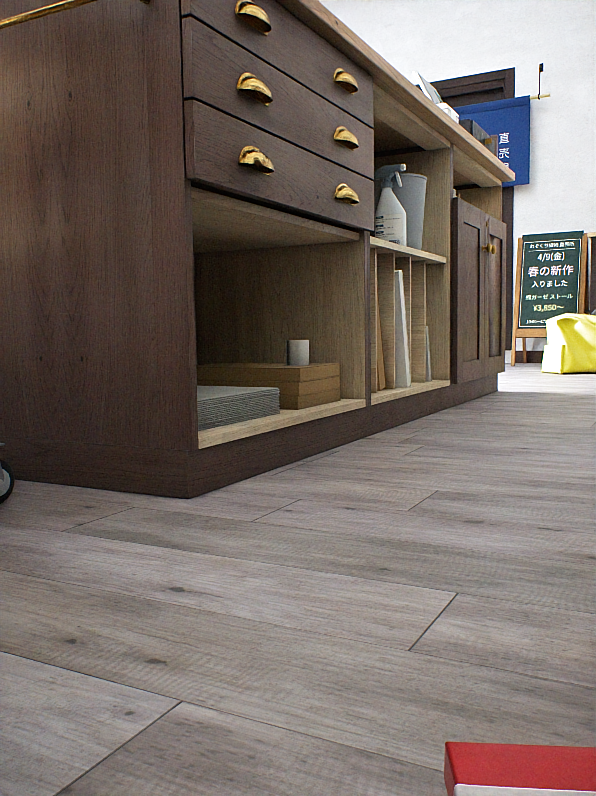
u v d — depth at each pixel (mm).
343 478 1323
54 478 1310
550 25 5192
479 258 2651
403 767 447
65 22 1206
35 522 1047
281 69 1339
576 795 316
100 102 1186
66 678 570
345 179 1600
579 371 4094
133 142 1162
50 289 1274
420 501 1137
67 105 1219
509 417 2182
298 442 1503
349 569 819
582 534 943
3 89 1284
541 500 1131
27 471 1340
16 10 1254
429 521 1018
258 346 1916
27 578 806
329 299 1809
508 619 672
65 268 1253
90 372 1247
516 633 641
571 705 518
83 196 1220
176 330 1155
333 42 1526
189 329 1146
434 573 801
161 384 1179
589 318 4144
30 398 1320
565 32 5151
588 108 5125
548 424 2012
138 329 1191
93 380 1246
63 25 1208
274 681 560
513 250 5446
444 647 615
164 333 1167
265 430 1363
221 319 1962
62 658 606
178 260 1142
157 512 1094
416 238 2270
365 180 1698
